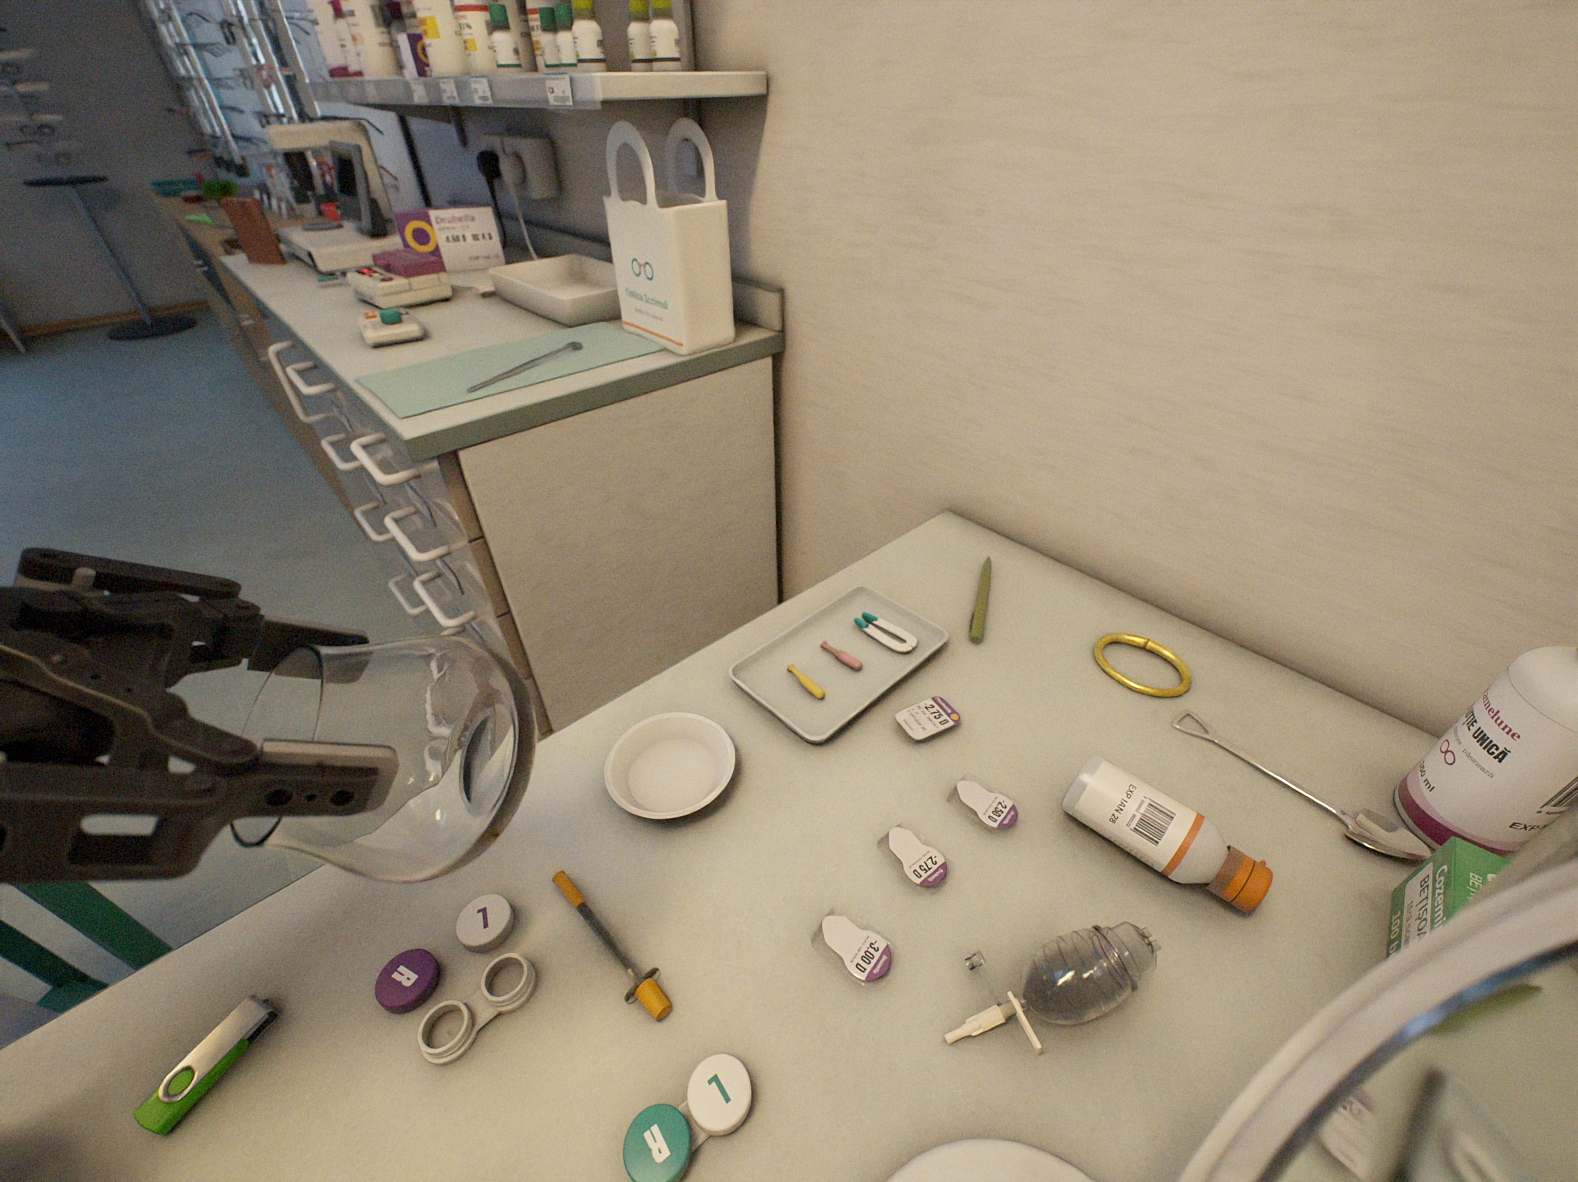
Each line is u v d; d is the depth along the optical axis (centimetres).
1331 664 52.1
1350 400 44.4
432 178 149.7
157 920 114.7
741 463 88.7
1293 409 47.0
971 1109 31.3
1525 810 36.9
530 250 113.2
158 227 407.3
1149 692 51.7
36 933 113.3
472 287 102.3
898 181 62.7
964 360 65.5
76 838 16.0
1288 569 51.5
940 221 61.2
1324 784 45.3
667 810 44.0
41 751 17.5
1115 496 59.6
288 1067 33.0
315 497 233.0
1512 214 35.9
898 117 60.0
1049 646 56.7
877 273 68.9
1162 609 60.8
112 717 17.6
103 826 129.6
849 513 88.8
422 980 35.3
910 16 55.5
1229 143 43.5
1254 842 42.0
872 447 80.2
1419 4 35.3
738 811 44.3
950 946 37.2
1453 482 42.2
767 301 81.3
